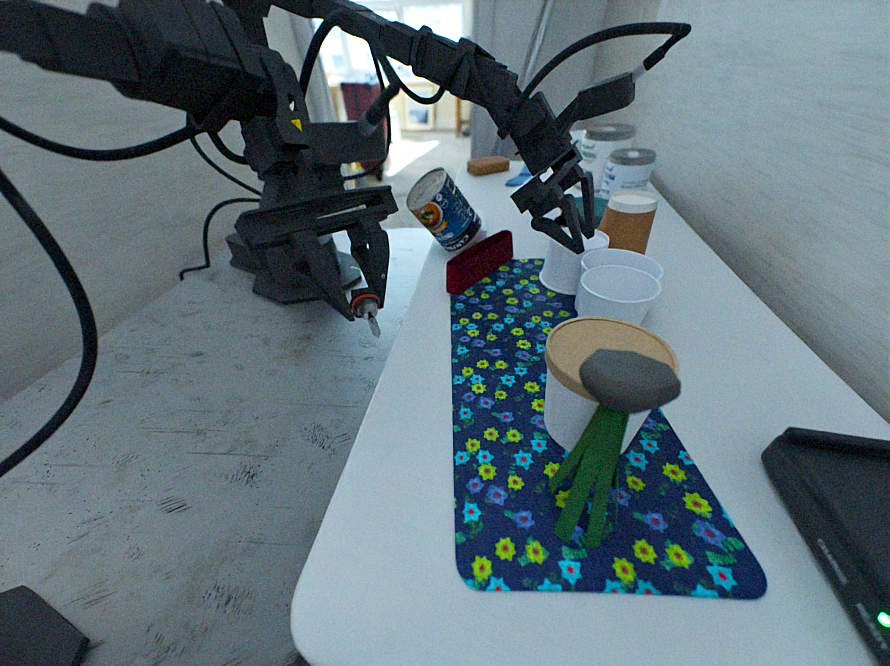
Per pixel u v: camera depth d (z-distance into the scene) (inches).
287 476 16.38
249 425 18.62
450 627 10.09
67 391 20.97
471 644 9.83
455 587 10.73
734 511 12.30
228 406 19.64
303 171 12.89
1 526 15.58
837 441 11.98
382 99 9.62
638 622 10.15
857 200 18.62
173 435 18.38
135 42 9.83
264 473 16.55
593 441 10.71
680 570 10.96
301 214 14.05
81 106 41.15
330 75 202.68
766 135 24.84
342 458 16.93
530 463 13.49
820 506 11.10
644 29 13.11
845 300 18.66
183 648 12.25
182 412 19.47
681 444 14.05
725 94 29.75
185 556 14.21
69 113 40.16
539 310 21.01
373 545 11.63
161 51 9.75
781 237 22.66
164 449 17.80
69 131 40.13
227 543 14.44
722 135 29.43
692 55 35.68
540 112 16.37
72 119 40.39
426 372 17.43
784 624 10.22
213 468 16.88
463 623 10.14
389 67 9.38
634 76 14.86
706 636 9.98
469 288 23.14
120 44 9.60
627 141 33.51
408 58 17.45
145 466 17.17
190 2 10.20
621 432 10.44
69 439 18.53
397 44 17.33
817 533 11.12
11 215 36.10
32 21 8.58
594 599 10.50
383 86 21.51
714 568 11.02
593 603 10.43
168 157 50.28
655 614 10.28
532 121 16.63
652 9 47.18
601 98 15.01
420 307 21.77
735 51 29.27
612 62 62.23
